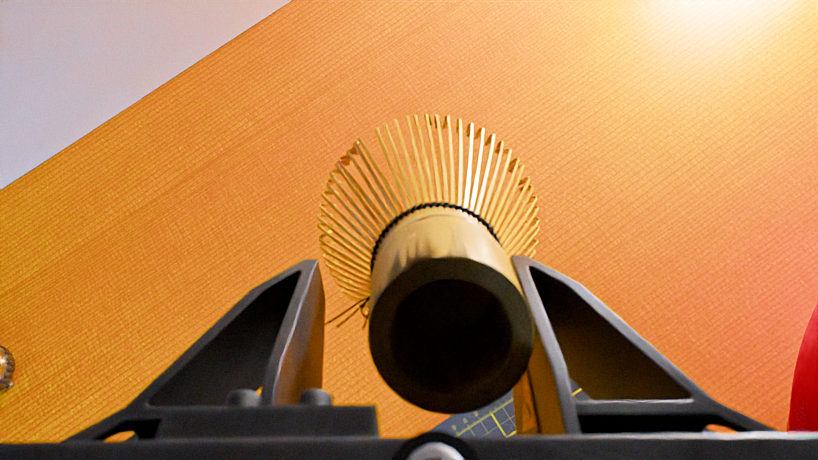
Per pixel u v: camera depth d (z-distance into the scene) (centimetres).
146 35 58.3
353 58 61.0
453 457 5.4
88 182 61.2
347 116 58.7
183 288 55.2
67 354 54.8
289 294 12.2
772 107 51.6
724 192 49.8
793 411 31.9
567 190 52.2
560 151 53.5
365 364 49.9
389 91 58.8
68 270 57.9
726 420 9.3
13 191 62.4
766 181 49.5
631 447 5.7
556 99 55.4
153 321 54.5
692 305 47.1
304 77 61.2
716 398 44.5
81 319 55.8
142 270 56.6
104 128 63.3
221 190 58.2
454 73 58.3
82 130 62.7
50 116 59.3
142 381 52.7
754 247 47.8
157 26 58.2
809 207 48.2
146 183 59.9
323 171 57.0
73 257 58.4
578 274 49.5
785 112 51.3
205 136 60.7
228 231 56.4
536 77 56.6
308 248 54.4
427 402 9.4
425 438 5.6
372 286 10.5
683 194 50.3
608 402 9.5
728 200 49.5
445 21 60.6
